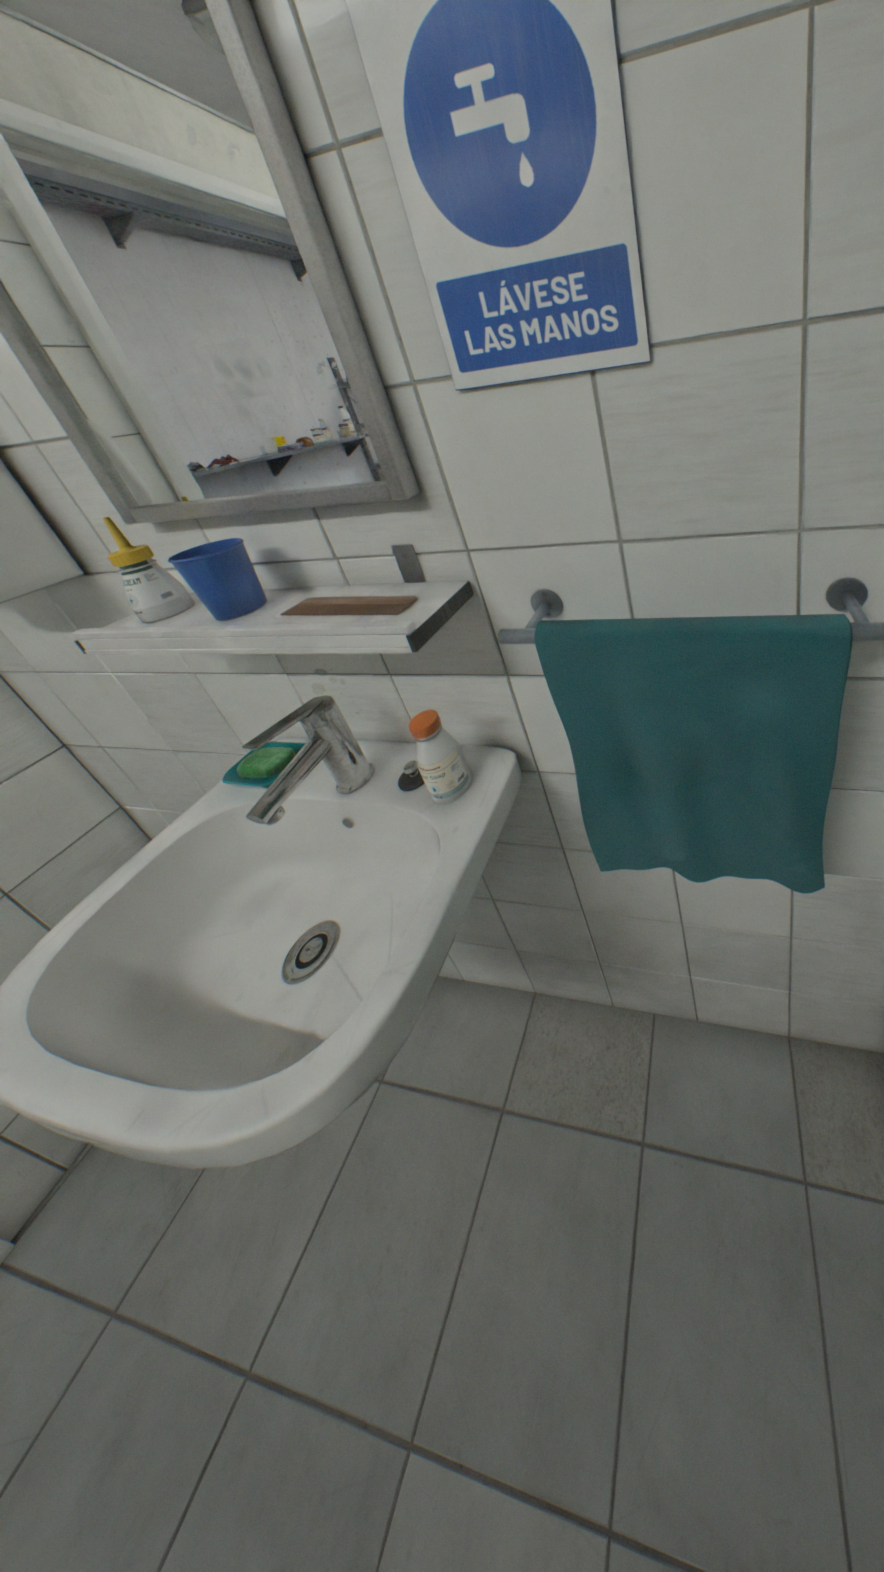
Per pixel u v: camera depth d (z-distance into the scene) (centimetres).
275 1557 55.7
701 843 53.7
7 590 58.2
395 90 34.5
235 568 51.9
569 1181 78.8
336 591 56.9
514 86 33.2
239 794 65.0
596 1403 61.5
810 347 37.7
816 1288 67.0
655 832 55.1
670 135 33.3
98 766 92.6
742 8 29.8
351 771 62.0
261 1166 85.2
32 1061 39.7
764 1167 77.4
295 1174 83.7
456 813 57.1
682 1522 54.5
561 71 32.4
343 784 62.1
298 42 34.7
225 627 49.0
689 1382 61.9
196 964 56.5
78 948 49.9
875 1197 73.3
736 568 47.7
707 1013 93.2
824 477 42.1
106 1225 81.2
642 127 33.4
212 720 77.8
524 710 63.0
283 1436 62.3
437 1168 82.1
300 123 37.0
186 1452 62.2
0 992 45.1
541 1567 53.4
